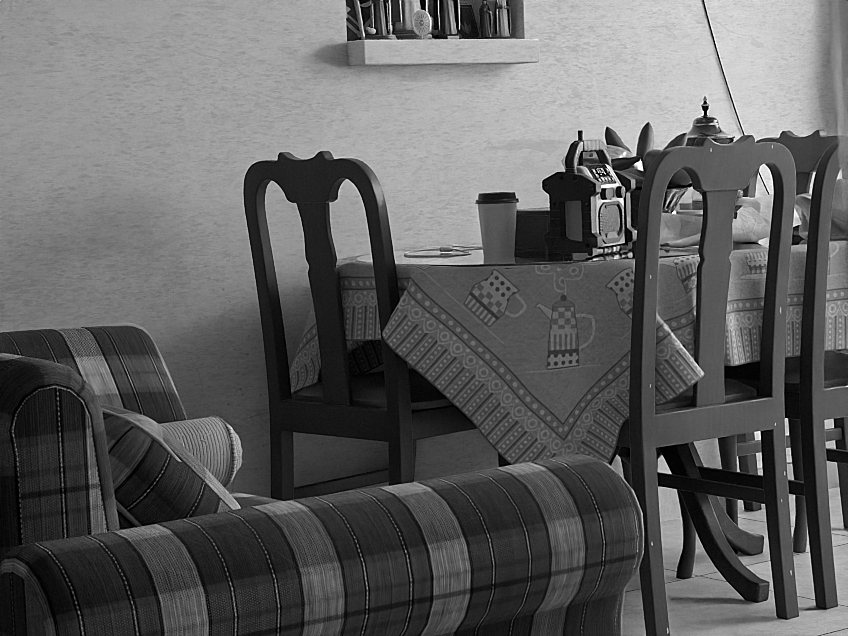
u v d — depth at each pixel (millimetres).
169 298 4525
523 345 4155
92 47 4383
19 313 4312
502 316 4162
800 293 4370
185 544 2427
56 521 2437
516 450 4163
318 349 4534
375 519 2582
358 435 4376
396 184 4877
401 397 4289
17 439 2402
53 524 2435
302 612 2477
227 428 3609
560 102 5169
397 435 4296
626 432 4116
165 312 4520
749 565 4852
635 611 4435
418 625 2601
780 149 4187
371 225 4240
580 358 4158
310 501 2586
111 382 3651
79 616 2304
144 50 4458
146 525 2616
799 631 4209
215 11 4559
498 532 2661
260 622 2441
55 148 4343
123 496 2591
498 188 5063
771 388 4289
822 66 5731
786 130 5658
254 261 4511
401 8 4959
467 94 4991
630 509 2799
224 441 3593
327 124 4752
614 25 5264
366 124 4817
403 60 4786
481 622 2680
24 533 2413
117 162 4432
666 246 4618
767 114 5611
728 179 4117
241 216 4625
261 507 2551
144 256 4482
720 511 4884
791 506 5573
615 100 5278
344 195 4790
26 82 4296
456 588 2615
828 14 5736
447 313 4182
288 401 4520
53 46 4329
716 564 4553
